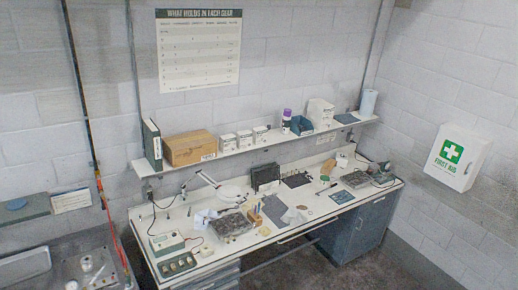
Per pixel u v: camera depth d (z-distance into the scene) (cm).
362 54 296.6
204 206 261.2
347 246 313.1
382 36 299.8
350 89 309.6
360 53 294.5
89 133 193.5
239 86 241.9
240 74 237.5
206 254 217.1
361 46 291.1
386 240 353.1
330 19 258.5
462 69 253.5
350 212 299.6
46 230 212.8
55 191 204.3
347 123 294.0
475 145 243.8
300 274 326.1
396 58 298.4
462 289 291.9
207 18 205.3
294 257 344.0
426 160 294.7
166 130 226.2
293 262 338.3
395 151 320.4
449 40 256.9
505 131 238.3
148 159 217.1
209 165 260.5
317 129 277.7
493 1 227.9
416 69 284.4
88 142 201.7
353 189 289.8
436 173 274.1
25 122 178.3
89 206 221.6
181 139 220.8
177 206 258.6
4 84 165.8
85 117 188.1
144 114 212.4
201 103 231.2
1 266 202.0
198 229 238.2
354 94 316.1
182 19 197.4
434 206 297.6
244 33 224.1
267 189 284.8
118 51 186.9
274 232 243.0
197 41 208.6
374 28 287.2
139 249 253.3
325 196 284.7
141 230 233.9
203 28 206.9
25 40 162.3
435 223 300.3
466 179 254.6
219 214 254.8
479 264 274.6
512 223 247.3
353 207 280.8
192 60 212.7
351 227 302.6
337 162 327.3
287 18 237.0
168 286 202.8
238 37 222.6
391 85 308.3
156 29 192.1
